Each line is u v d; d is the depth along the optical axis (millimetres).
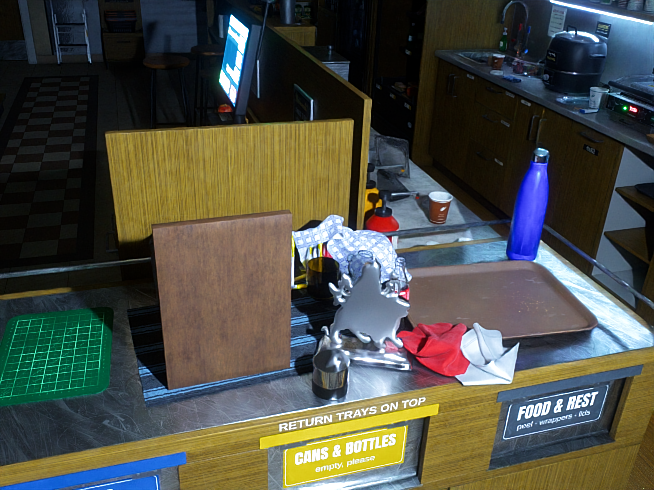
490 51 4869
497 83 4059
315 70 1918
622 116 3219
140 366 1275
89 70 7814
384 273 1523
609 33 3948
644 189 3232
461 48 4872
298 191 1610
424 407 1262
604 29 3979
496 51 4878
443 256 1740
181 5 8224
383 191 1777
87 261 3663
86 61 8181
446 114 4834
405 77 5914
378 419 1239
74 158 5122
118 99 6706
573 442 1491
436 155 5063
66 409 1165
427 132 5111
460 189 4825
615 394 1463
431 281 1612
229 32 2486
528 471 1459
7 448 1078
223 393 1219
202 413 1169
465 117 4567
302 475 1281
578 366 1336
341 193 1648
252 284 1169
